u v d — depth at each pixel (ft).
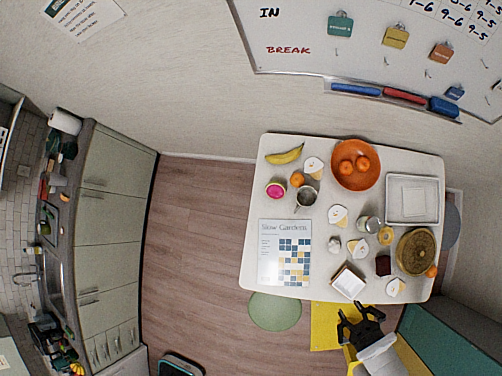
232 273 5.052
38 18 0.579
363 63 1.210
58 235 2.997
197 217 5.505
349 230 2.409
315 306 4.408
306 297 2.385
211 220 5.402
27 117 2.619
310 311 4.448
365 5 0.712
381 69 1.199
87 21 0.895
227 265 5.115
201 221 5.461
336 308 4.275
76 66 1.503
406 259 2.023
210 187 5.554
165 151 5.646
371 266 2.258
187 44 1.374
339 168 2.430
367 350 0.855
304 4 0.843
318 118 2.370
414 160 2.313
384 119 1.959
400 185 2.316
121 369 3.616
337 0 0.748
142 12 0.967
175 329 5.124
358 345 1.030
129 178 4.754
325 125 2.516
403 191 2.278
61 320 2.768
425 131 1.863
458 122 1.144
